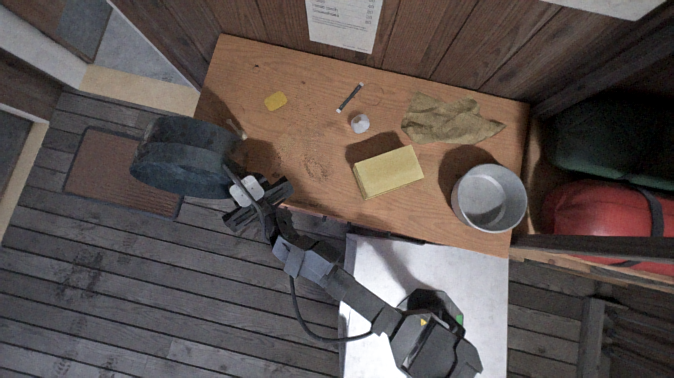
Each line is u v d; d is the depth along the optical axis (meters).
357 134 0.738
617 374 1.458
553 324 1.555
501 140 0.741
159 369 1.494
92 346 1.506
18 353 1.496
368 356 0.792
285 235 0.468
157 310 1.537
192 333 1.522
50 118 1.682
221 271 1.571
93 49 1.707
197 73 1.095
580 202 0.598
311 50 0.777
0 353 1.495
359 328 0.802
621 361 1.450
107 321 1.525
